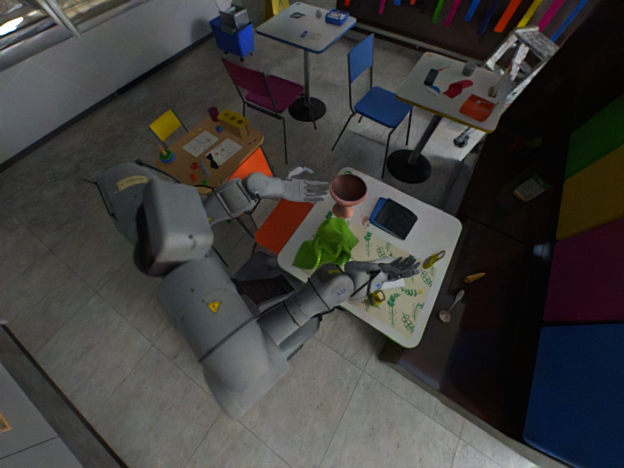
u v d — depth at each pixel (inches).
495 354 40.02
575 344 31.41
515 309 43.43
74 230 69.44
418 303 32.04
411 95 52.93
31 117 77.86
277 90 72.11
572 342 31.92
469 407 36.62
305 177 78.73
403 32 106.21
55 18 71.46
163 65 107.57
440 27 97.70
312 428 48.49
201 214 13.39
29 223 70.49
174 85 102.04
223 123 59.87
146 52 97.31
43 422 40.80
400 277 25.53
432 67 58.15
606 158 43.34
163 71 106.96
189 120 91.61
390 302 32.10
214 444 47.22
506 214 52.89
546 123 60.22
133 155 83.19
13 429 36.72
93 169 80.23
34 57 71.88
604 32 44.04
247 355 11.94
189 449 46.82
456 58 102.88
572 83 51.91
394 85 102.29
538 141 59.94
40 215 71.79
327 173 79.58
